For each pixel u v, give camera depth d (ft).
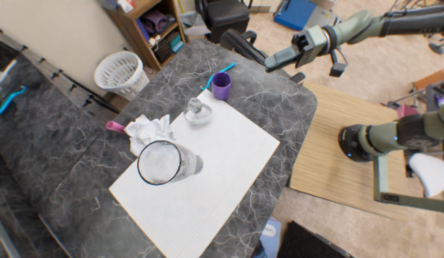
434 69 5.515
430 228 3.274
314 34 0.830
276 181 1.076
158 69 4.919
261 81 1.415
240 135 1.211
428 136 0.926
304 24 5.925
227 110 1.298
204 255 0.905
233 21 4.748
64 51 3.003
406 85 5.122
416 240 3.191
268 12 6.660
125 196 1.039
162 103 1.330
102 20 3.354
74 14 2.784
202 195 1.044
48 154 1.154
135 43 4.087
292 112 1.288
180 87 1.394
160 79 1.433
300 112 1.288
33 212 0.961
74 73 3.451
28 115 1.303
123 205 1.016
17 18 2.056
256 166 1.118
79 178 1.084
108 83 4.085
